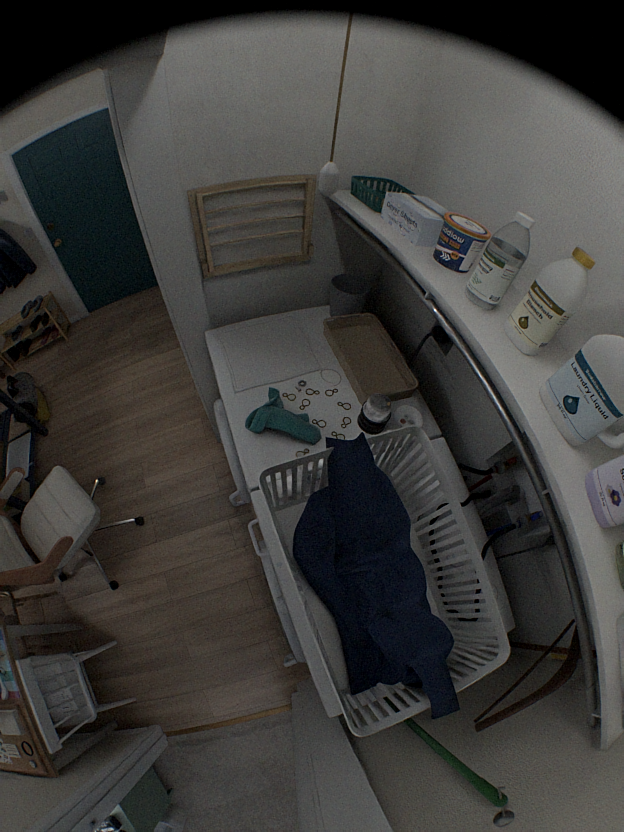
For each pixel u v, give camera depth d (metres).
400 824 0.425
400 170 0.572
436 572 0.816
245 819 1.376
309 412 0.986
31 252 1.286
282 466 0.663
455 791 0.464
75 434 1.938
